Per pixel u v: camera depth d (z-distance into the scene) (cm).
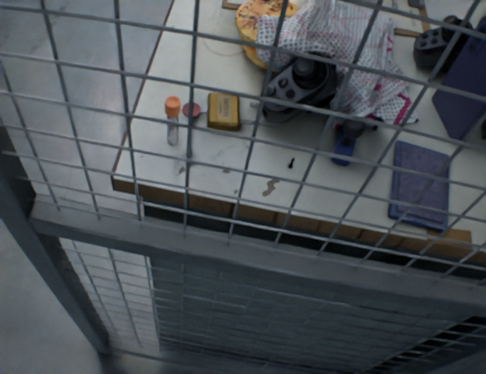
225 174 60.4
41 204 59.6
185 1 73.1
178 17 71.4
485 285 60.7
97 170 48.8
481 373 142.0
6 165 50.3
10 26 184.6
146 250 60.3
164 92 65.0
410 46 73.9
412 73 71.3
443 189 61.4
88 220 59.4
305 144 63.5
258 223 63.5
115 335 126.9
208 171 60.4
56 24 186.9
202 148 61.7
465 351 82.7
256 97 35.8
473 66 58.9
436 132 66.8
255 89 66.7
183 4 72.7
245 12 66.2
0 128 47.2
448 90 31.6
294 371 119.1
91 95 173.0
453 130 65.4
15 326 135.0
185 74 66.7
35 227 60.5
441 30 66.7
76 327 137.1
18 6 31.2
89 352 134.4
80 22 188.3
